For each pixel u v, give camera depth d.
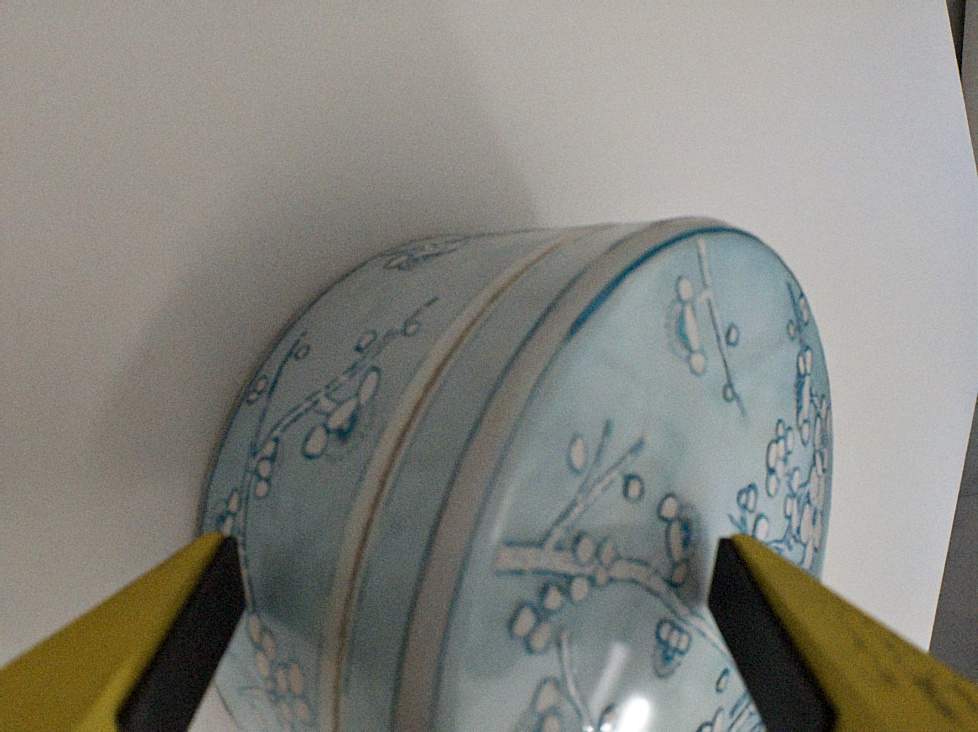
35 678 0.067
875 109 0.387
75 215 0.103
